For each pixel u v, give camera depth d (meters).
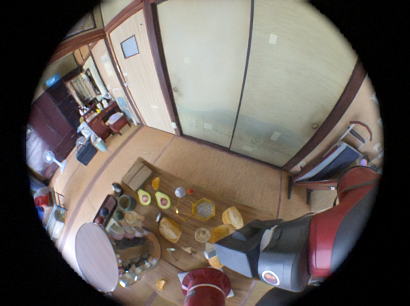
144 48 0.725
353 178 0.057
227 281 0.221
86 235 0.127
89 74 1.032
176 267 0.277
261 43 0.448
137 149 1.586
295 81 0.521
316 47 0.265
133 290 0.358
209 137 1.499
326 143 0.664
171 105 1.233
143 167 0.553
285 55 0.431
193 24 0.497
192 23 0.491
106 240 0.138
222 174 1.281
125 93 1.404
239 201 1.064
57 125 1.108
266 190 1.110
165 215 0.427
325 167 0.638
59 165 1.335
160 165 1.389
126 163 1.418
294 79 0.515
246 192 1.121
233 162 1.380
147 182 0.532
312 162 0.908
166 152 1.526
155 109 1.448
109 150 1.601
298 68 0.445
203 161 1.411
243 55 0.587
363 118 0.263
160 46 0.702
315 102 0.528
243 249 0.104
